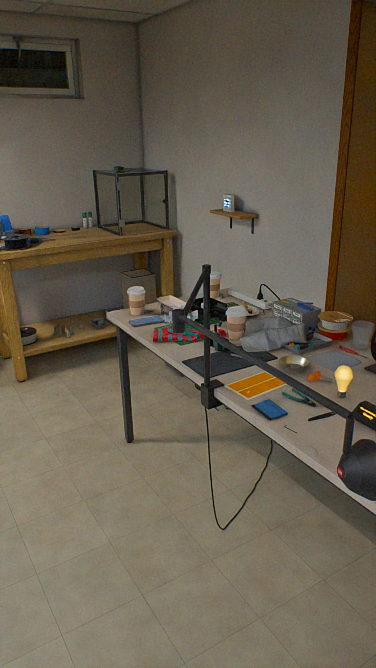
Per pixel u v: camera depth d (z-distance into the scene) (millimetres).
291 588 1874
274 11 2500
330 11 2220
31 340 3528
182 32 3197
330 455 1383
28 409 3125
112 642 1689
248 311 2420
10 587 1901
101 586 1898
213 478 2475
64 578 1935
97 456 2660
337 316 2160
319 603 1813
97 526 2188
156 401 3189
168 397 3234
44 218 3743
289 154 2622
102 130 3760
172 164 3645
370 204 2476
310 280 2687
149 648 1667
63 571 1966
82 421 2984
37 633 1724
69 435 2849
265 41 2596
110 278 4176
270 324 2179
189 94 3276
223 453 2664
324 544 2070
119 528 2174
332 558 2001
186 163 3483
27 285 3835
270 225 2869
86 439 2809
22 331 3584
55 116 3559
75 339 3587
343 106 2255
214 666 1607
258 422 1563
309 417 1566
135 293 2408
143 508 2287
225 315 2268
